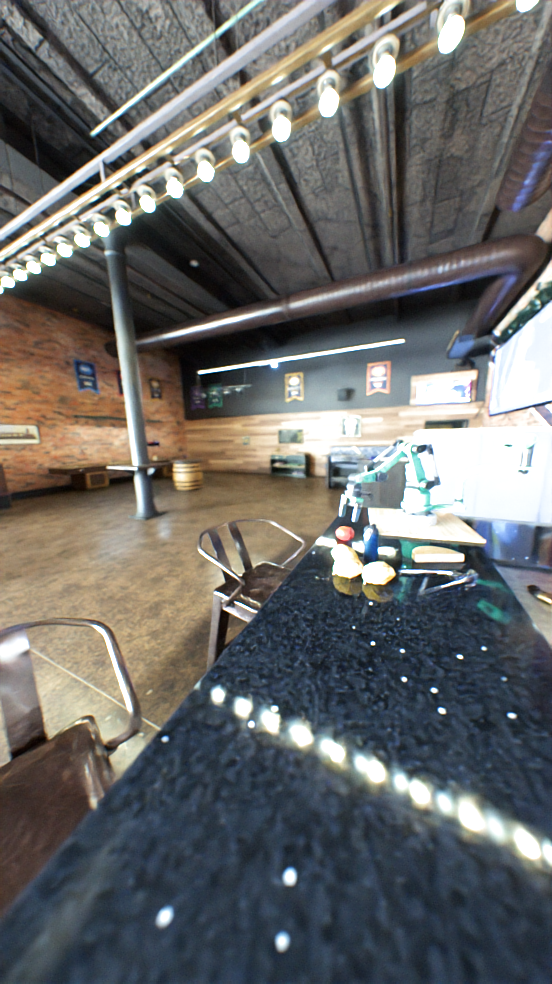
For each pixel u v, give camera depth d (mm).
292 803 265
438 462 2506
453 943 190
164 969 183
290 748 312
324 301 4497
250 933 196
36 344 6082
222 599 1060
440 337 6473
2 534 3479
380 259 4683
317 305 4581
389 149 2686
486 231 4065
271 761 300
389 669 415
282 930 196
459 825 248
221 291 5568
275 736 325
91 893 214
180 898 211
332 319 7025
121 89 2359
